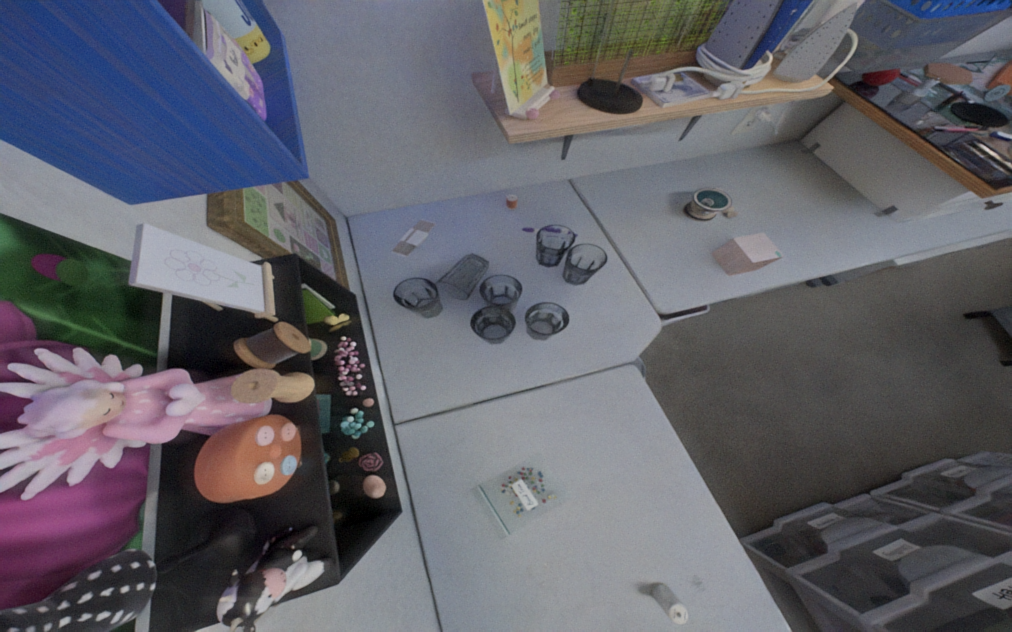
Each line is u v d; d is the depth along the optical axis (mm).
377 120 611
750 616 504
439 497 565
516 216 859
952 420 1334
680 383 1372
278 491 203
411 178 779
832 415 1329
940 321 1543
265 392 193
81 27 154
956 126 690
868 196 919
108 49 164
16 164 194
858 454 1264
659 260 807
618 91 538
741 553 540
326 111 569
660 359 1418
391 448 577
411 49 509
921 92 704
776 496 1191
